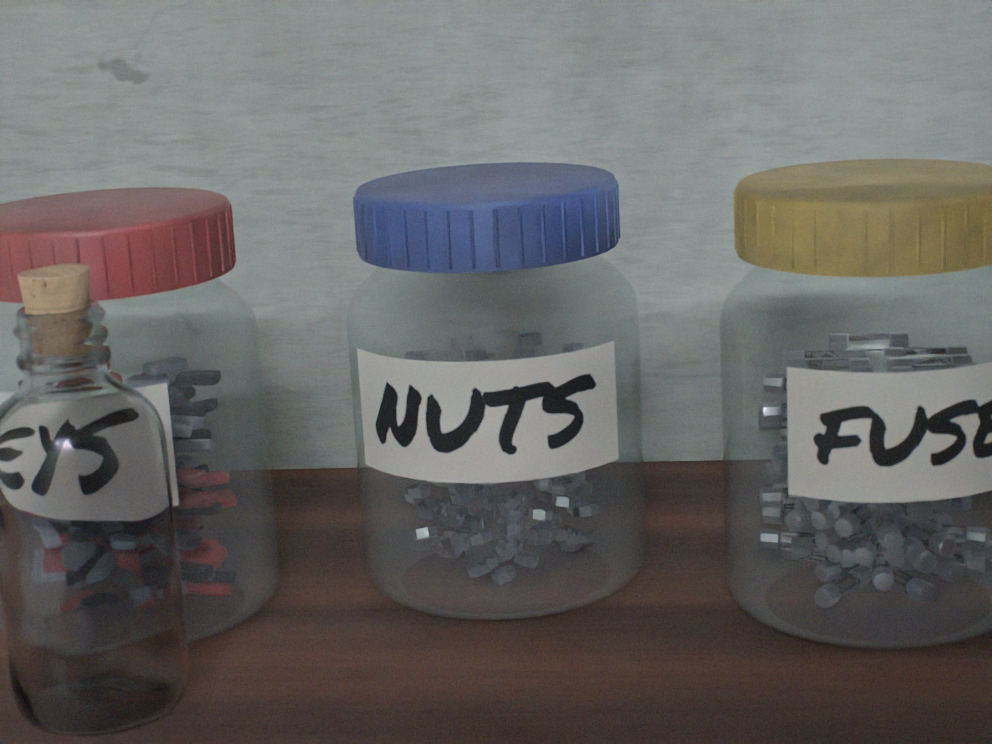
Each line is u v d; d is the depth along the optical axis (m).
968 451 0.406
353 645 0.442
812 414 0.408
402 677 0.422
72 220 0.431
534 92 0.551
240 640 0.449
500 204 0.425
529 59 0.549
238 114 0.563
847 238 0.400
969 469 0.408
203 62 0.560
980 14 0.532
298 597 0.475
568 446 0.439
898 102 0.541
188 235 0.429
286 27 0.554
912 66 0.538
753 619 0.444
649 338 0.567
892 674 0.409
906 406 0.401
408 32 0.551
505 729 0.392
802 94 0.543
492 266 0.429
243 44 0.557
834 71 0.541
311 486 0.566
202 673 0.430
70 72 0.565
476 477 0.437
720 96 0.546
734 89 0.545
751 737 0.382
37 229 0.420
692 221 0.556
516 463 0.436
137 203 0.451
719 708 0.397
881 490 0.407
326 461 0.589
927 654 0.418
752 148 0.549
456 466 0.438
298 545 0.514
